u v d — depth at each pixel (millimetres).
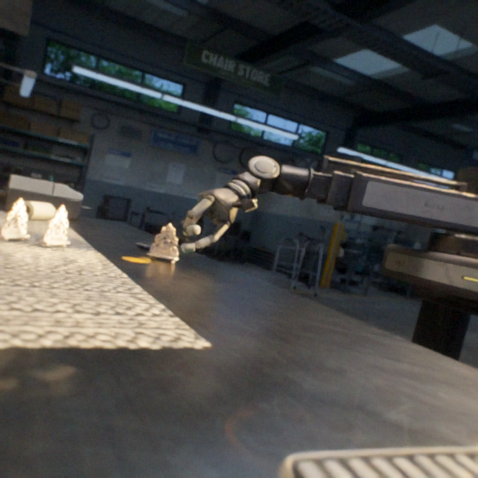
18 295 403
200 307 488
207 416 236
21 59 6835
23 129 6513
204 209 831
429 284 958
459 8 5237
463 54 6361
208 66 4943
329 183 939
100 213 7688
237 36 7028
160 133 7880
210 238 840
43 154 6693
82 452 186
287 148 8930
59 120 7138
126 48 7496
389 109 9419
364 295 6952
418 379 370
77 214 1381
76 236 951
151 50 7690
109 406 228
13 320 332
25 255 614
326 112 9630
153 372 282
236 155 8711
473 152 7297
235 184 888
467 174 1246
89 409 221
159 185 8089
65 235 763
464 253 954
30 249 672
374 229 10765
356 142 10168
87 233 1062
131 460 186
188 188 8362
